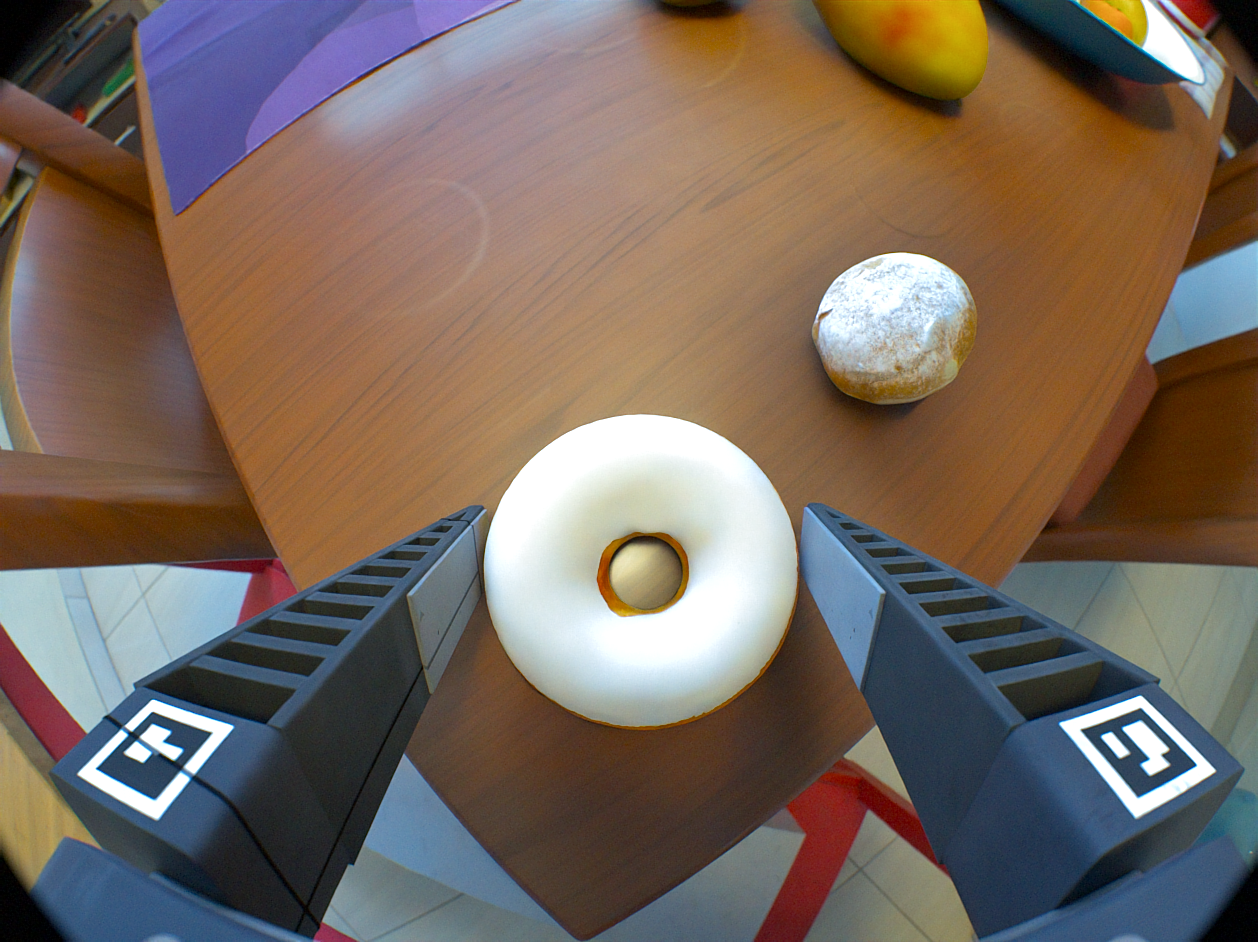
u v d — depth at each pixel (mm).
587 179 198
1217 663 835
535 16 228
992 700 56
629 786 149
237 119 213
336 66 220
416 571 103
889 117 213
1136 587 891
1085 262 199
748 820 147
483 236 192
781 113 210
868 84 219
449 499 169
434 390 177
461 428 174
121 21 518
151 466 192
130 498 153
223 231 195
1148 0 216
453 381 178
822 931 740
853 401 178
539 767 150
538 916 545
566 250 190
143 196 290
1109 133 230
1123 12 206
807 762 151
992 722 55
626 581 164
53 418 167
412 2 234
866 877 768
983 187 206
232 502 214
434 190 197
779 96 213
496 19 228
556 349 181
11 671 137
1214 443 357
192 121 217
